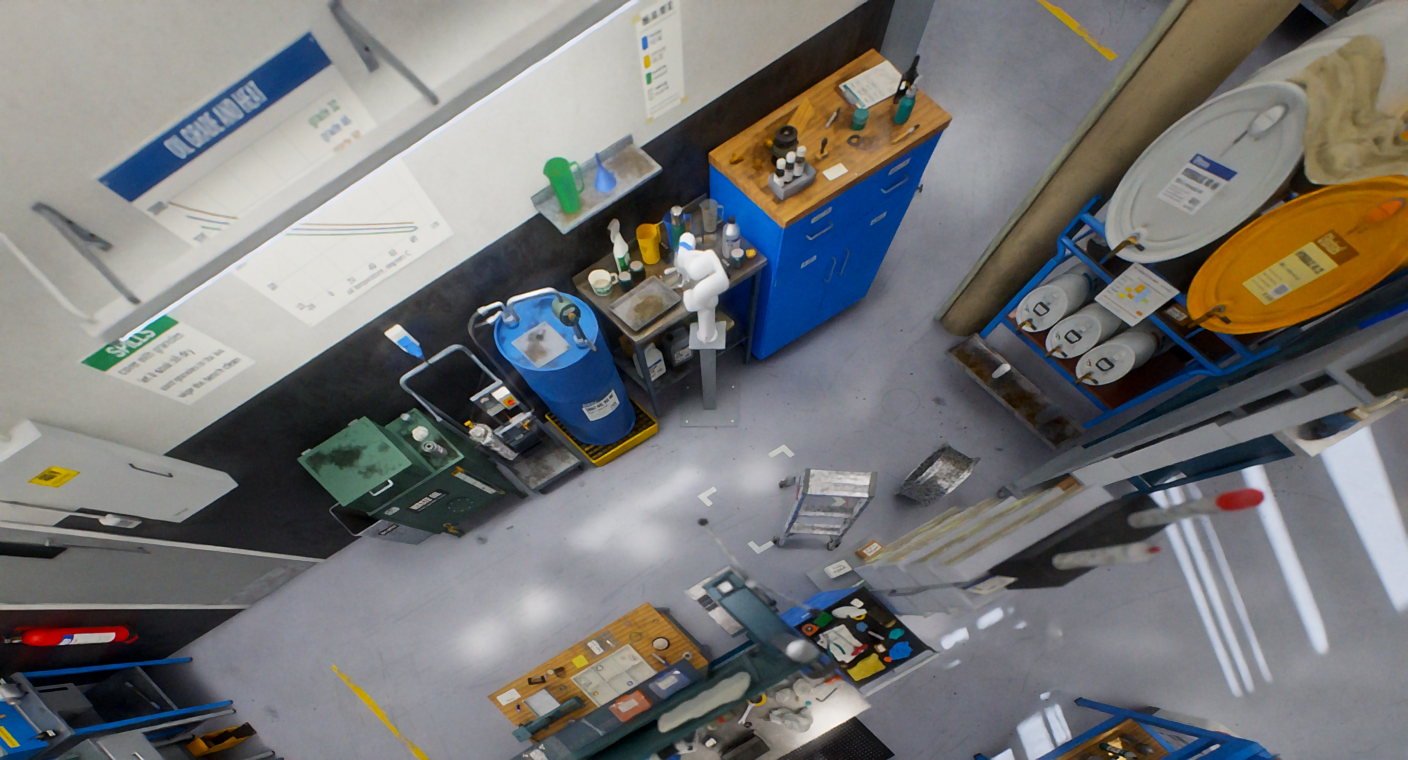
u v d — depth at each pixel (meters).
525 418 2.283
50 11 0.882
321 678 3.125
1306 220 1.426
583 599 3.023
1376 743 2.720
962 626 2.874
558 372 1.999
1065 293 2.117
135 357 1.470
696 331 2.220
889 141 1.835
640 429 3.003
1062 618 2.838
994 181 2.901
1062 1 2.891
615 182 1.678
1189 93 1.526
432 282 1.770
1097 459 2.125
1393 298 1.584
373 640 3.106
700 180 1.994
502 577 3.058
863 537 2.918
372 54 1.105
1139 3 2.862
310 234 1.420
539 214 1.751
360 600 3.116
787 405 2.960
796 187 1.823
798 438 2.952
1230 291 1.679
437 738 3.069
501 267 1.867
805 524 2.654
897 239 2.932
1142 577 2.813
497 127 1.430
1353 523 2.745
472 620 3.066
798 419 2.954
